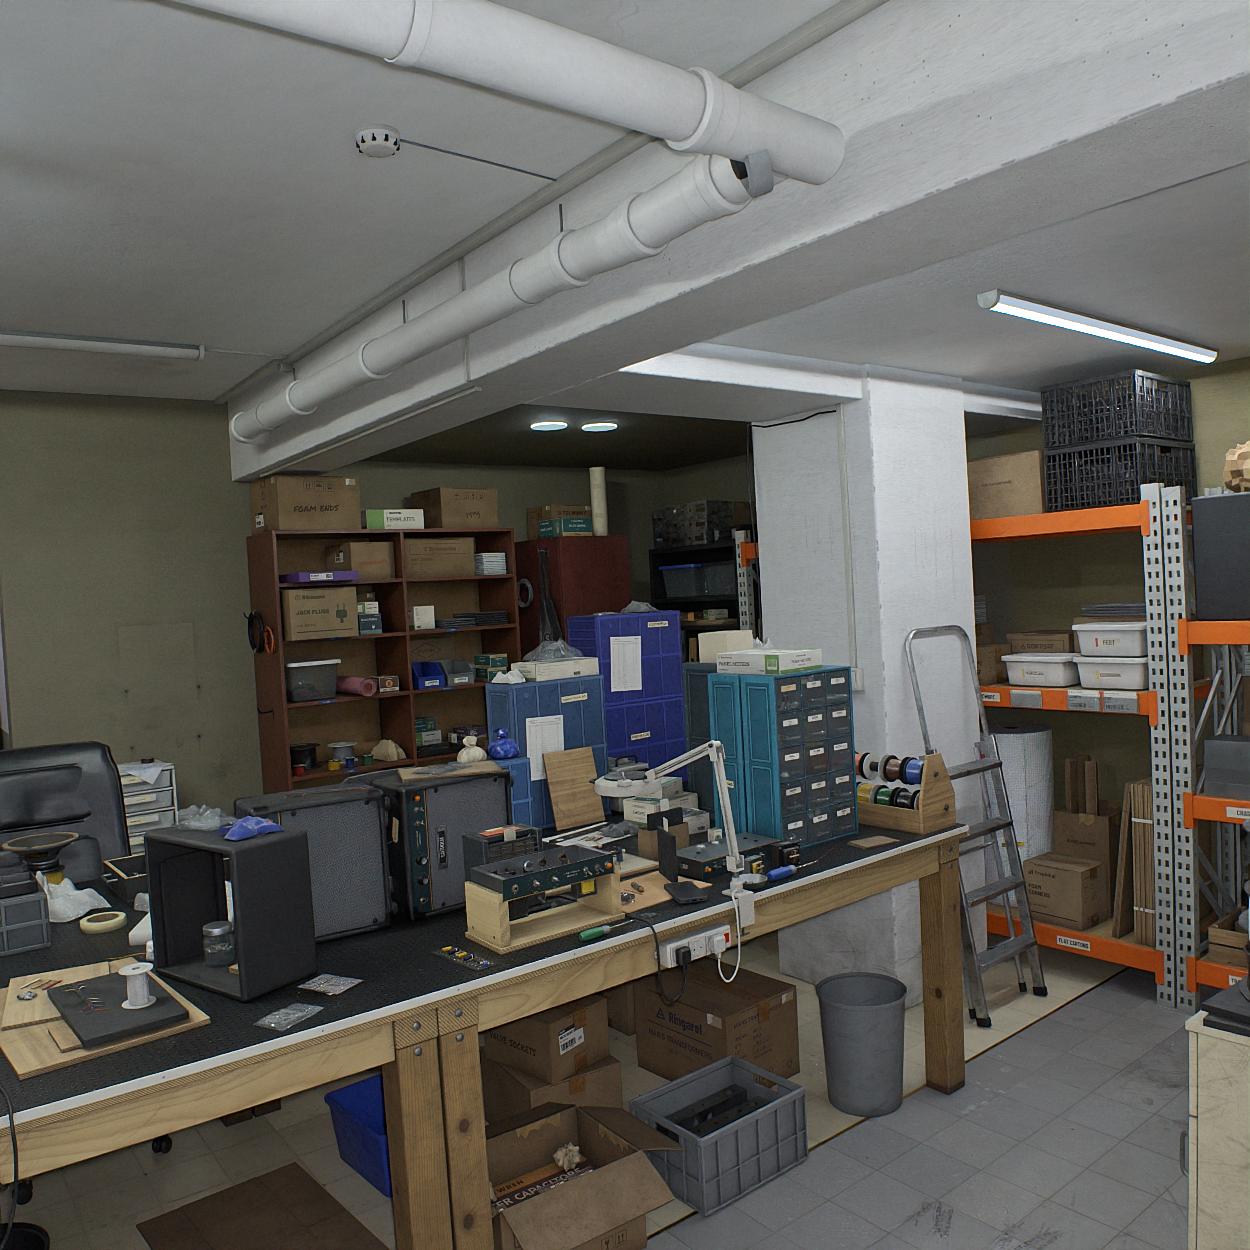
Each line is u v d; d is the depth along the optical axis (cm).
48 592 450.3
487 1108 312.5
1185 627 350.4
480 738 553.5
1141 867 372.6
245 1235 256.7
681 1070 329.4
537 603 570.1
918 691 373.7
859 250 203.6
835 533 385.8
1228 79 134.8
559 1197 229.3
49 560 450.7
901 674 377.5
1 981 217.8
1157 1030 344.6
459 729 561.7
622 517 649.3
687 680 349.8
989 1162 273.5
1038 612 463.3
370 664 541.9
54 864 286.9
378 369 320.8
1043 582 460.4
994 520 408.9
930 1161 276.4
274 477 473.4
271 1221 262.7
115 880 283.4
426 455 537.3
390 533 515.1
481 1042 372.1
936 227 191.7
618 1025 375.7
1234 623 337.4
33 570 446.7
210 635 493.9
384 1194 273.4
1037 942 403.5
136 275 306.6
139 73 190.7
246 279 318.5
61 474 454.1
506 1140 257.7
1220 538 344.0
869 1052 300.9
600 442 527.6
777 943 459.6
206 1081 178.9
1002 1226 244.8
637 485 657.0
